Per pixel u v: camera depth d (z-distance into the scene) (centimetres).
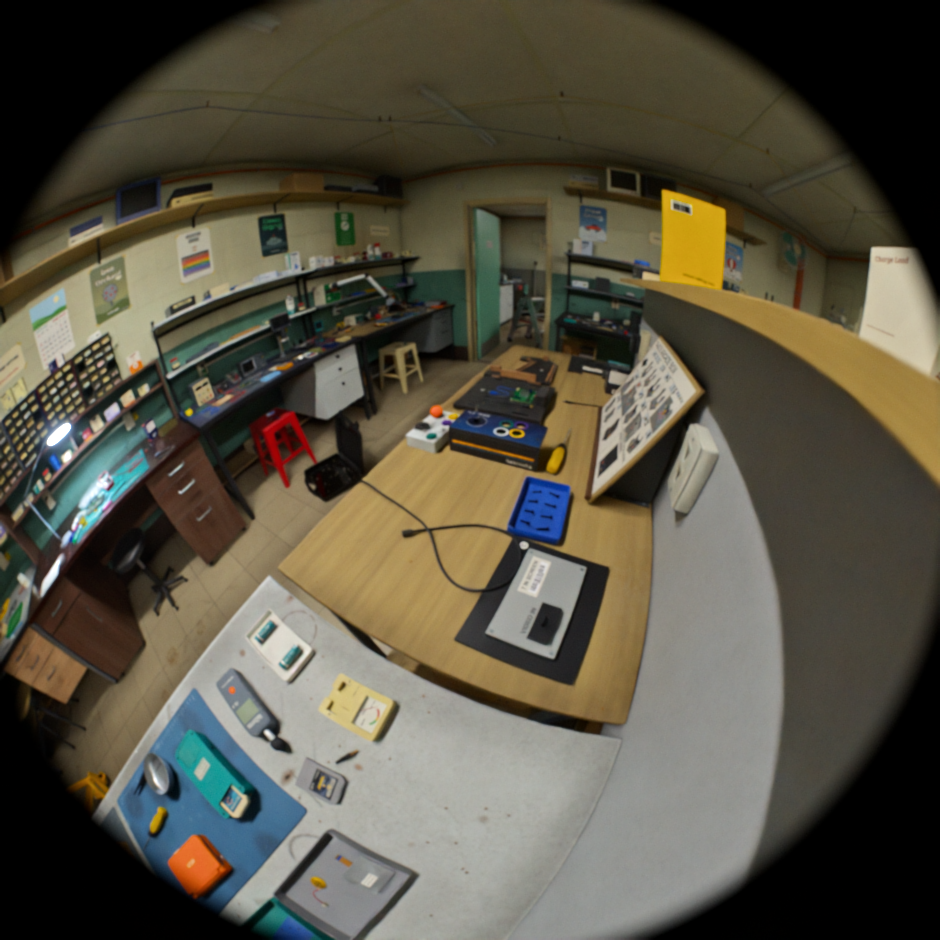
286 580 129.7
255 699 25.6
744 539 18.9
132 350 89.6
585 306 259.9
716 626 18.3
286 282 188.1
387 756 23.9
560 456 67.9
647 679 27.2
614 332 205.2
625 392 72.1
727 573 20.2
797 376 12.0
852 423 5.5
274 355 206.3
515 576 44.5
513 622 38.3
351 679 31.5
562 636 35.7
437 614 41.9
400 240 289.1
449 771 22.5
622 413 66.1
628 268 212.2
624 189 145.0
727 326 26.5
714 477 29.4
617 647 34.4
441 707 30.2
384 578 47.2
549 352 139.6
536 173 183.4
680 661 21.8
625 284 224.3
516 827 14.6
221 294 125.4
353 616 41.2
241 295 155.8
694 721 13.0
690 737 11.8
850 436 5.7
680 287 18.9
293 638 36.7
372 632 39.2
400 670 34.6
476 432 68.4
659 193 130.3
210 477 123.1
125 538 83.7
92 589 51.5
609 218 186.9
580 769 20.5
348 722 26.3
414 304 311.9
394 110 80.7
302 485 188.9
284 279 184.9
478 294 314.6
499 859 10.3
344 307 258.1
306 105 50.0
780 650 8.1
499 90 61.2
